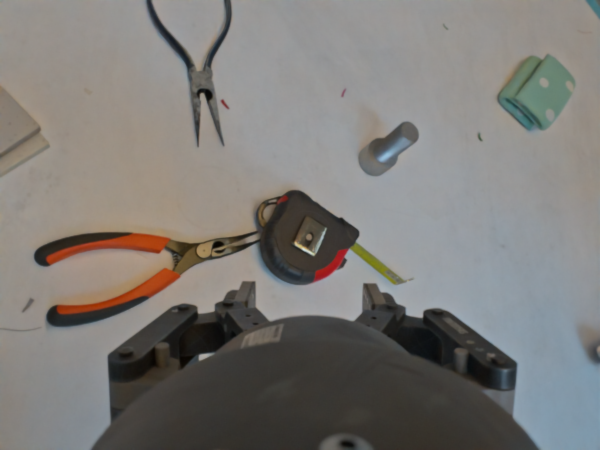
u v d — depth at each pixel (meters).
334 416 0.066
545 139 0.569
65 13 0.422
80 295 0.369
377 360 0.084
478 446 0.067
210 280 0.403
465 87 0.549
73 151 0.394
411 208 0.485
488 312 0.482
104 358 0.363
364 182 0.475
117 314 0.374
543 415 0.472
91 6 0.431
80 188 0.389
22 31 0.406
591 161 0.584
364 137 0.488
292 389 0.073
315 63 0.492
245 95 0.458
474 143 0.532
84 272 0.374
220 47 0.462
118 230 0.390
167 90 0.434
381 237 0.465
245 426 0.065
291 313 0.418
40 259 0.353
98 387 0.357
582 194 0.565
